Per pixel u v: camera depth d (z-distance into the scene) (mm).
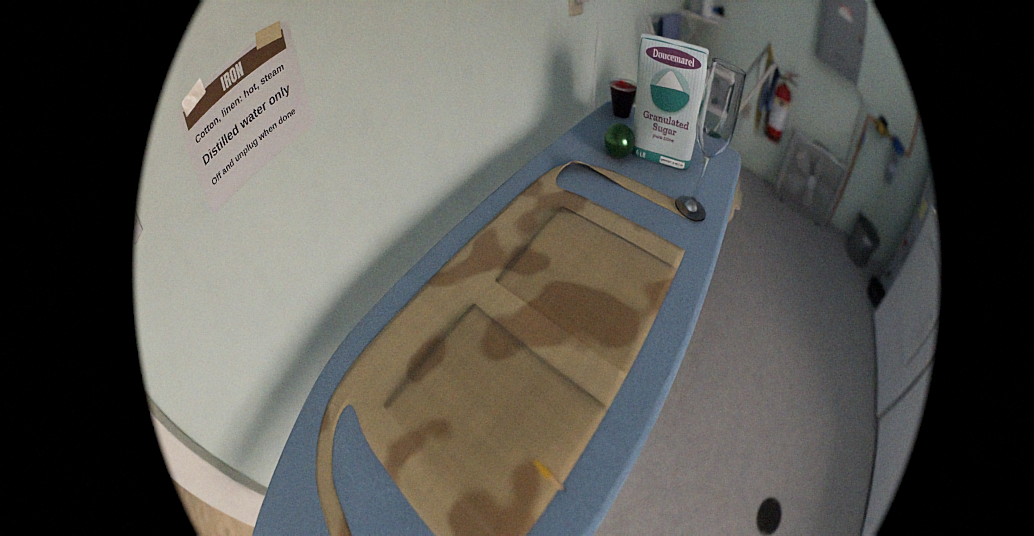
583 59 833
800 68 1354
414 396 310
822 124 1425
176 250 187
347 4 297
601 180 522
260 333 357
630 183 511
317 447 270
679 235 434
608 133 531
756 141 1949
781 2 1182
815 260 1502
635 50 1093
